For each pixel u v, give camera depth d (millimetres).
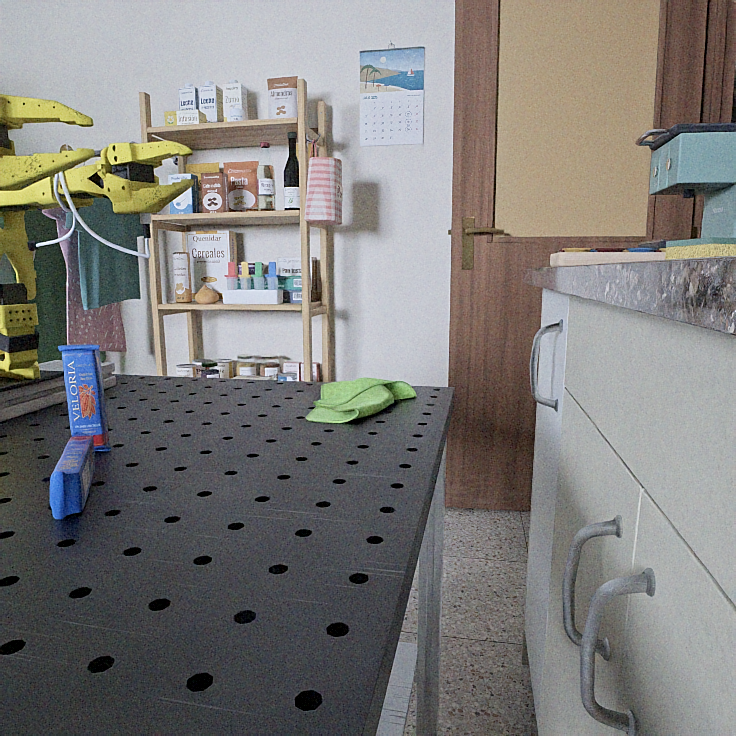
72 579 333
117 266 2007
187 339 2340
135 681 249
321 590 323
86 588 325
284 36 2041
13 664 257
